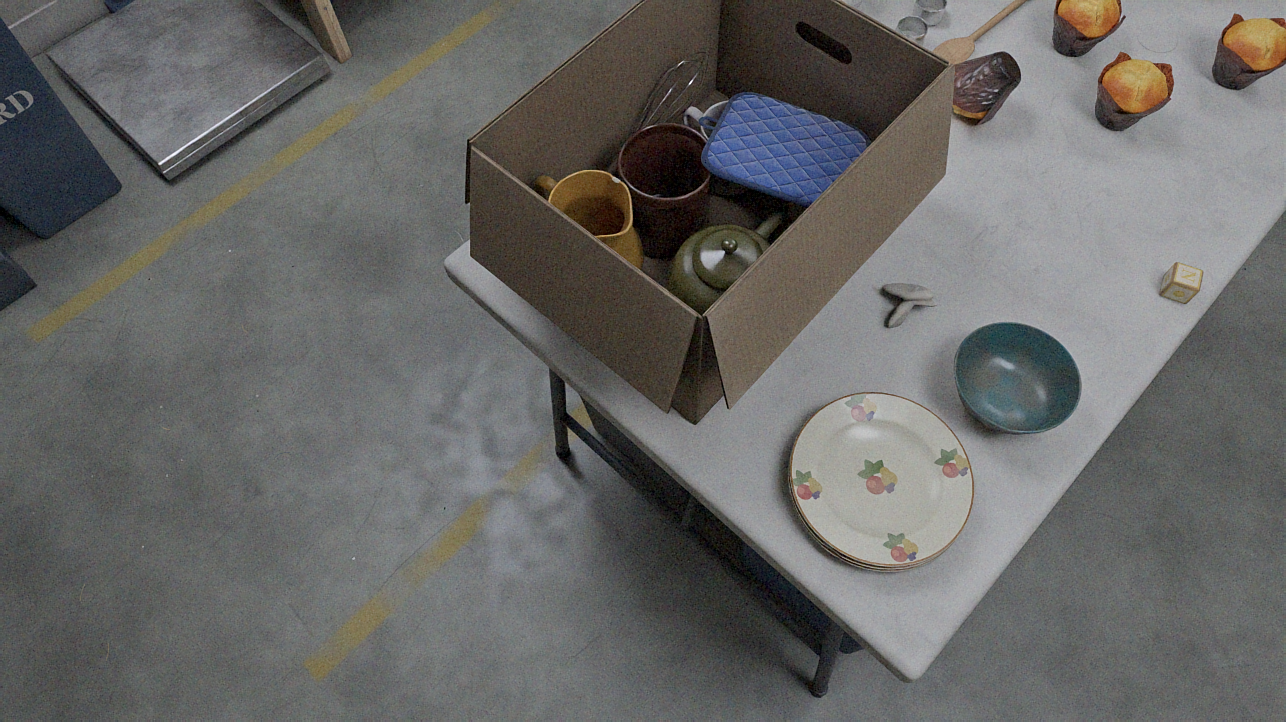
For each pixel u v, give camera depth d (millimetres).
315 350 1966
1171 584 1702
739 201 1208
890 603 968
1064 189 1214
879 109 1099
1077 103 1282
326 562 1751
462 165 2193
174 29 2315
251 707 1632
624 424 1075
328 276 2054
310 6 2218
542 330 1130
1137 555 1728
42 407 1916
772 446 1053
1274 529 1746
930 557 954
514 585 1724
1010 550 993
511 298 1152
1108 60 1319
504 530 1774
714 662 1653
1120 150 1242
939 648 949
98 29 2320
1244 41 1227
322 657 1670
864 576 982
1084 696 1614
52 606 1723
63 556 1767
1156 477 1798
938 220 1195
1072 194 1210
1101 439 1052
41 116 1906
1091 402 1071
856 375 1093
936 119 1002
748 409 1075
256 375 1941
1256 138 1247
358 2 2458
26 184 1982
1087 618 1676
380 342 1972
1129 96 1192
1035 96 1290
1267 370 1901
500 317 1151
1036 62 1320
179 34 2306
